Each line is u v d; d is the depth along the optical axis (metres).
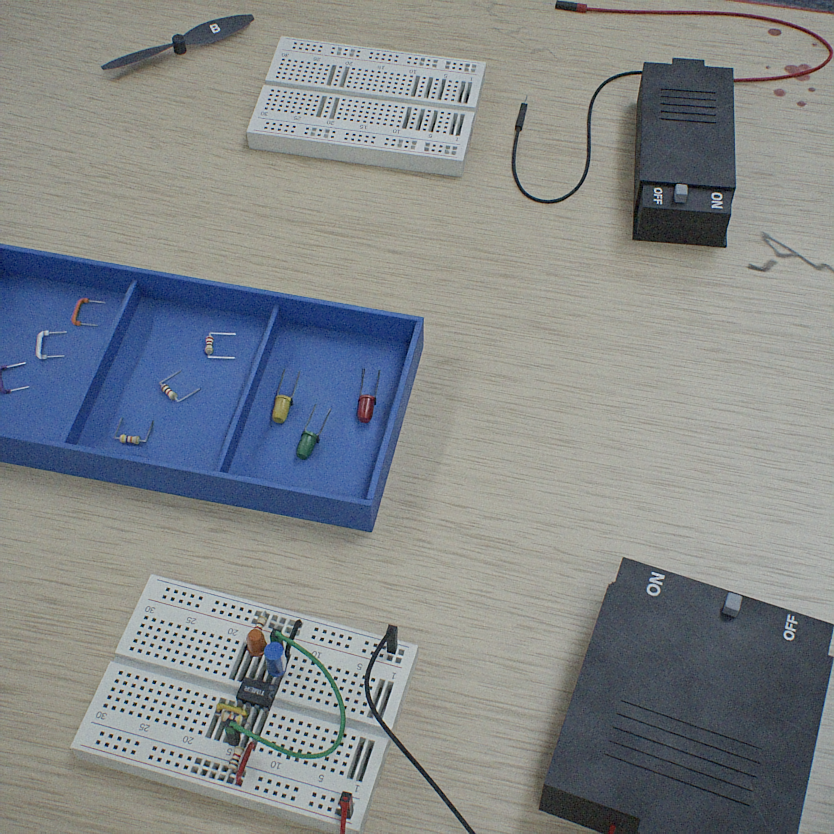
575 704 0.369
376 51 0.538
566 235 0.494
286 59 0.535
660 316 0.472
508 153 0.518
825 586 0.412
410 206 0.502
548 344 0.465
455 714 0.387
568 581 0.412
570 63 0.547
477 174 0.511
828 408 0.450
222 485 0.418
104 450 0.420
